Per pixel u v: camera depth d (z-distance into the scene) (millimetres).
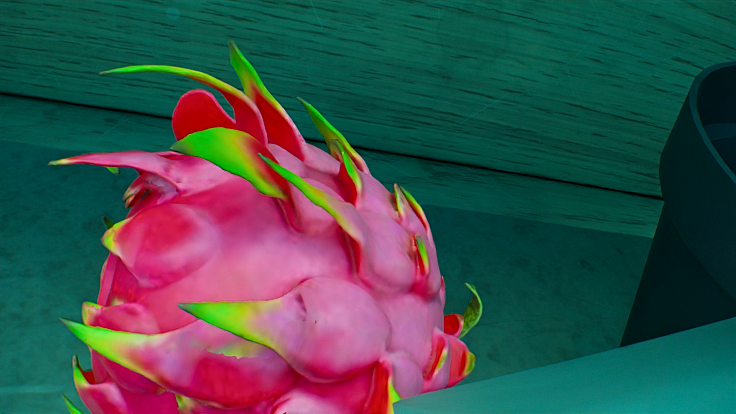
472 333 281
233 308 143
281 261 162
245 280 158
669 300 223
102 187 286
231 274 158
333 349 158
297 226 165
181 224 161
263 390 155
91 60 306
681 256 216
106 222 213
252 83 190
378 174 340
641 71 335
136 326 155
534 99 340
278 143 199
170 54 309
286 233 166
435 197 338
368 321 164
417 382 175
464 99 336
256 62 315
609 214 363
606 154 362
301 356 154
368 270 167
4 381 212
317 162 192
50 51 300
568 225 348
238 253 160
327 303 159
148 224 162
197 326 150
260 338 146
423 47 319
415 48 319
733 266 189
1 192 268
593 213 360
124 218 277
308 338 155
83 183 284
